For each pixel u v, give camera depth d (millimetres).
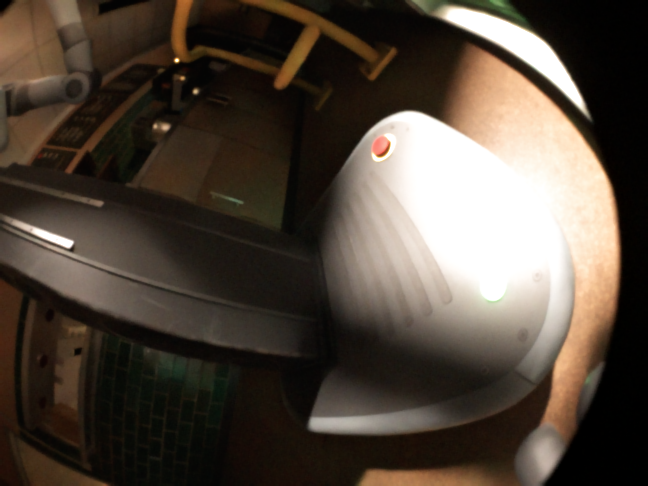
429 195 154
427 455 173
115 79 1557
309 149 1240
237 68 1441
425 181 160
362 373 182
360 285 229
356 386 182
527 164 110
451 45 178
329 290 290
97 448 749
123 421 928
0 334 635
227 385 1271
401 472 193
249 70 1490
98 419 853
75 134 1242
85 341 864
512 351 52
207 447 1068
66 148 1217
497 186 80
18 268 129
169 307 202
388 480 202
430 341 123
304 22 465
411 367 131
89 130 1309
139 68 1736
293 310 262
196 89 1315
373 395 156
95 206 228
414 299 153
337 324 250
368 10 605
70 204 211
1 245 122
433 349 118
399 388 133
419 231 163
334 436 412
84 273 176
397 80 466
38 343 848
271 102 1387
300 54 627
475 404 63
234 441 1028
